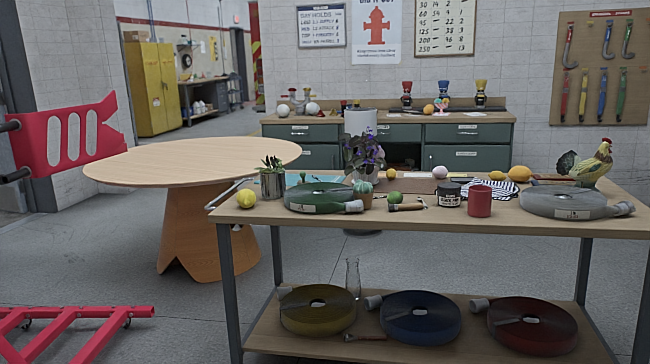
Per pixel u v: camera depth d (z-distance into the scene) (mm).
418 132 3609
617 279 2774
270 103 4332
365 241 3461
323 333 2011
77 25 4495
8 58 4004
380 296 2214
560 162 1854
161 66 8483
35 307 2449
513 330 1897
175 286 2888
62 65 4437
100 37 4483
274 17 4109
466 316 2131
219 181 2468
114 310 2390
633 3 3555
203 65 11178
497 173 2015
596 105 3781
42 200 4347
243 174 2518
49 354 2262
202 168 2687
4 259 3380
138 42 7839
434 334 1907
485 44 3836
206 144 3414
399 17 3907
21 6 3971
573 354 1844
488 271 2931
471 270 2952
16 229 3982
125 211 4347
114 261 3278
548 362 1803
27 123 1586
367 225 1639
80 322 2529
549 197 1657
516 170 1988
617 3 3575
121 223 4033
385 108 4119
